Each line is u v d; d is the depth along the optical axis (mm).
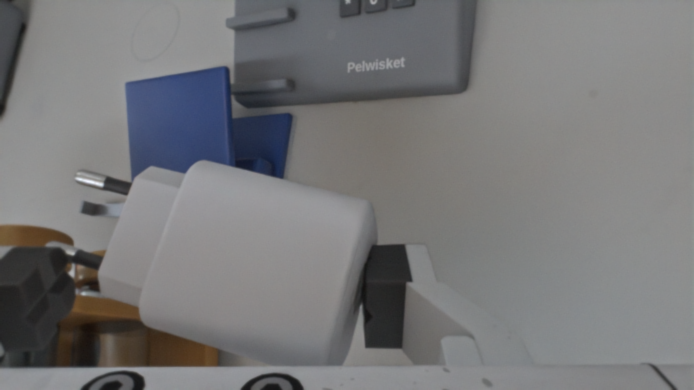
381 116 365
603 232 278
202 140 351
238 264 100
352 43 359
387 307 106
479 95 334
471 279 304
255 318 97
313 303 96
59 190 523
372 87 352
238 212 103
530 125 313
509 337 86
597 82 301
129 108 384
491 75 334
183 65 484
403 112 357
